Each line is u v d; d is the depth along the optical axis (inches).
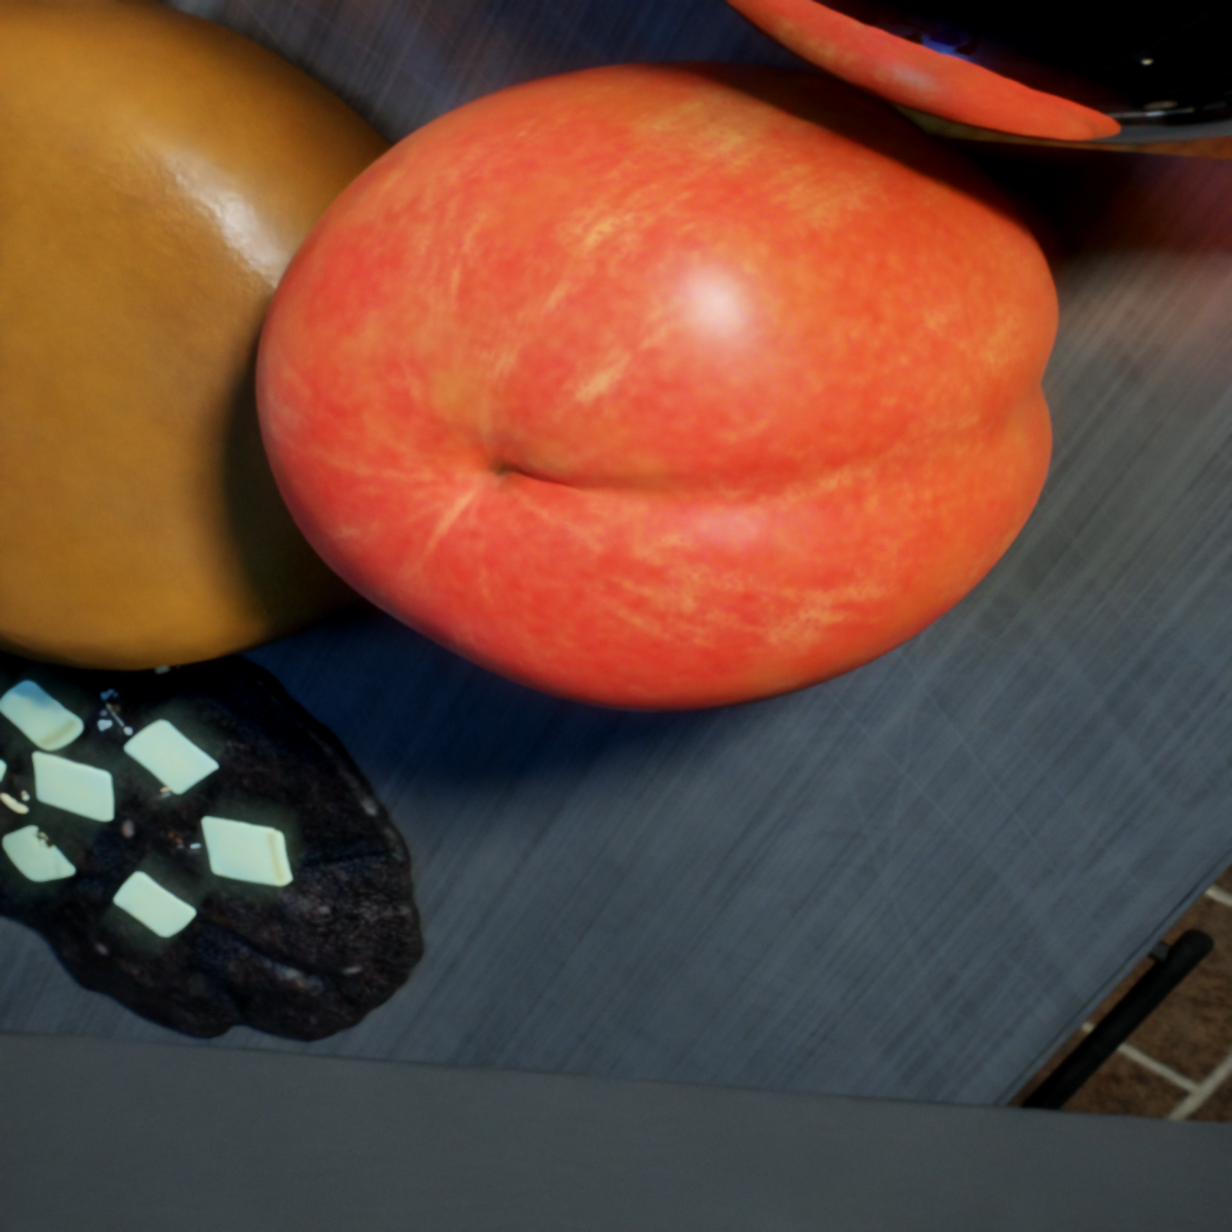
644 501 12.81
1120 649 15.57
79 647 16.98
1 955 20.88
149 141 15.04
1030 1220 2.73
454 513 13.17
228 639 16.45
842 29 12.11
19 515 16.49
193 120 15.18
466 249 12.71
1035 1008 17.02
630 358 12.43
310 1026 19.61
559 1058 18.94
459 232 12.74
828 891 17.27
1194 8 11.34
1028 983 16.96
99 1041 2.98
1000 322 13.05
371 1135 2.81
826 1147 2.86
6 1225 2.56
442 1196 2.69
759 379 12.44
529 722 17.63
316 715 18.37
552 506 12.97
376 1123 2.84
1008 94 11.99
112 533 16.27
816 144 12.93
